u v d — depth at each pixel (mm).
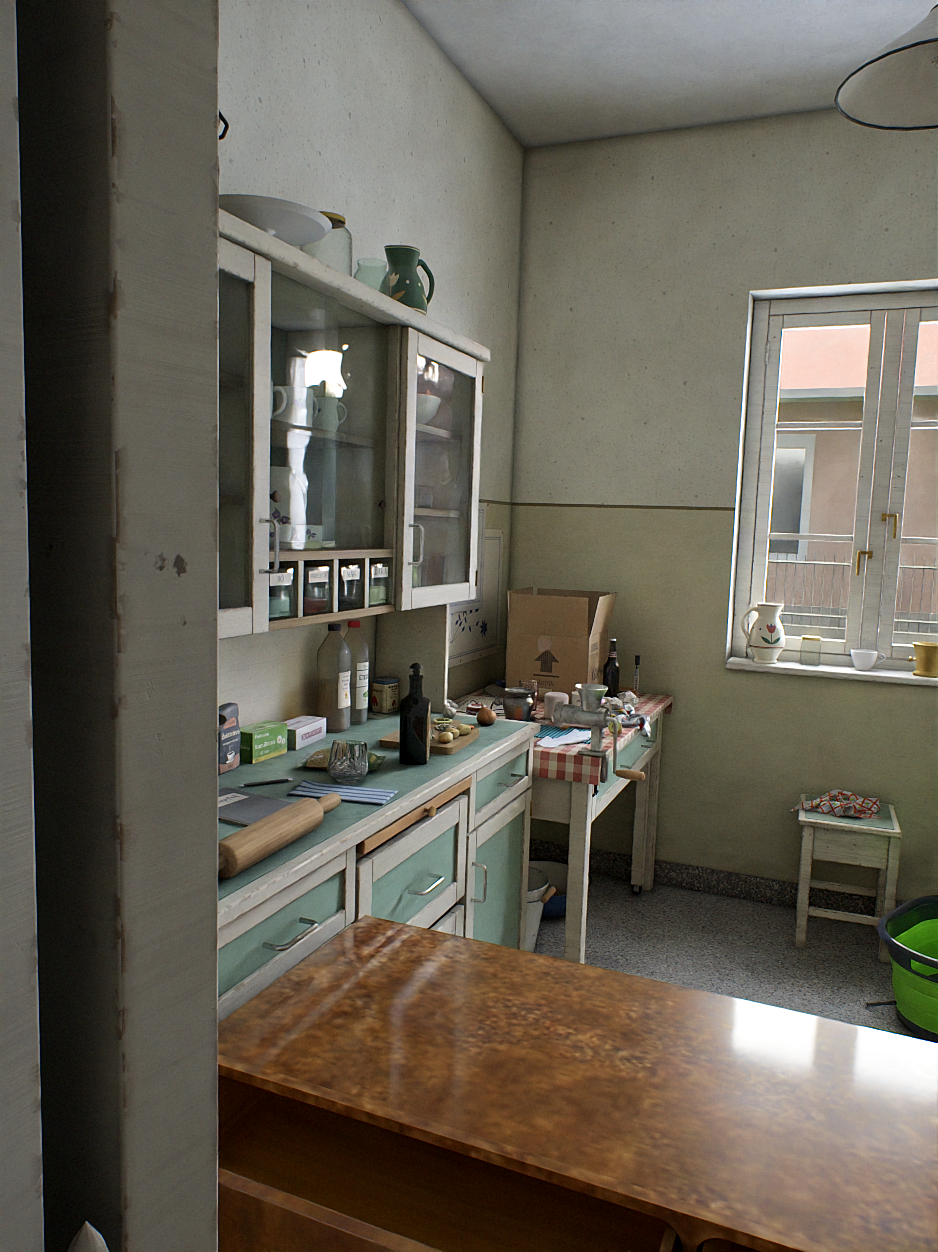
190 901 303
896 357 3311
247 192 2048
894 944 2606
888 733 3307
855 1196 959
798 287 3283
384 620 2683
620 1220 1119
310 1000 1314
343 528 2188
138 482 271
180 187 274
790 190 3263
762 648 3435
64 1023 300
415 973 1404
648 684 3624
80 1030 295
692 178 3384
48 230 272
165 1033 298
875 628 3422
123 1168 290
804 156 3236
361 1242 904
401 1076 1140
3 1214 244
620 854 3726
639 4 2598
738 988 2855
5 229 223
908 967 2588
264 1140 1242
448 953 1473
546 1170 984
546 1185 1174
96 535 271
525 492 3743
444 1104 1088
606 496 3617
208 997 313
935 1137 1058
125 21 254
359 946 1487
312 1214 930
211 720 303
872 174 3160
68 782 288
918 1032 2608
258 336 1576
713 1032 1265
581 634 3266
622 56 2886
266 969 1403
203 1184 319
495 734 2393
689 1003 1341
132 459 269
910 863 3320
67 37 260
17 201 225
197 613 294
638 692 3600
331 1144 1238
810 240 3253
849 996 2828
